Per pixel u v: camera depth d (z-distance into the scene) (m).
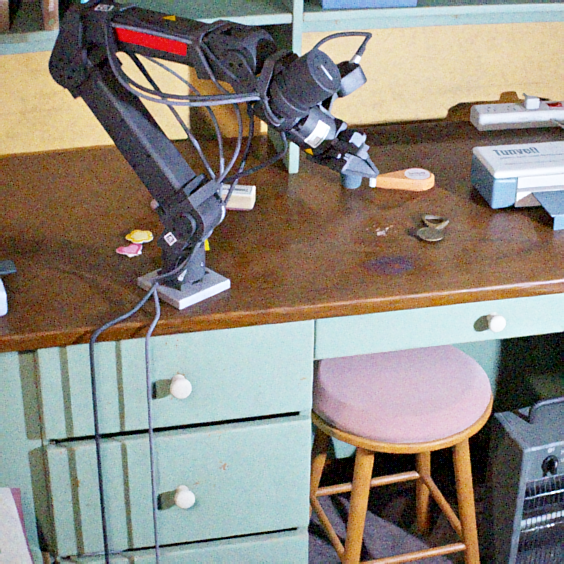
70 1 2.254
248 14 2.220
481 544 2.680
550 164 2.282
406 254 2.138
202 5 2.252
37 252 2.089
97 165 2.362
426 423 2.275
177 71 2.430
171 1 2.265
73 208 2.220
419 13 2.292
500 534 2.593
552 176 2.276
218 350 2.001
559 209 2.229
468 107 2.627
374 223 2.221
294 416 2.111
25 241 2.118
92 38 1.860
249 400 2.057
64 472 2.027
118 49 1.851
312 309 1.998
